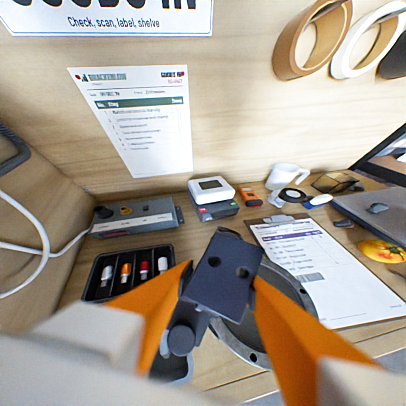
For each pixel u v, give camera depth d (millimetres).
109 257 351
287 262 330
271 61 267
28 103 252
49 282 276
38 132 294
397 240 333
